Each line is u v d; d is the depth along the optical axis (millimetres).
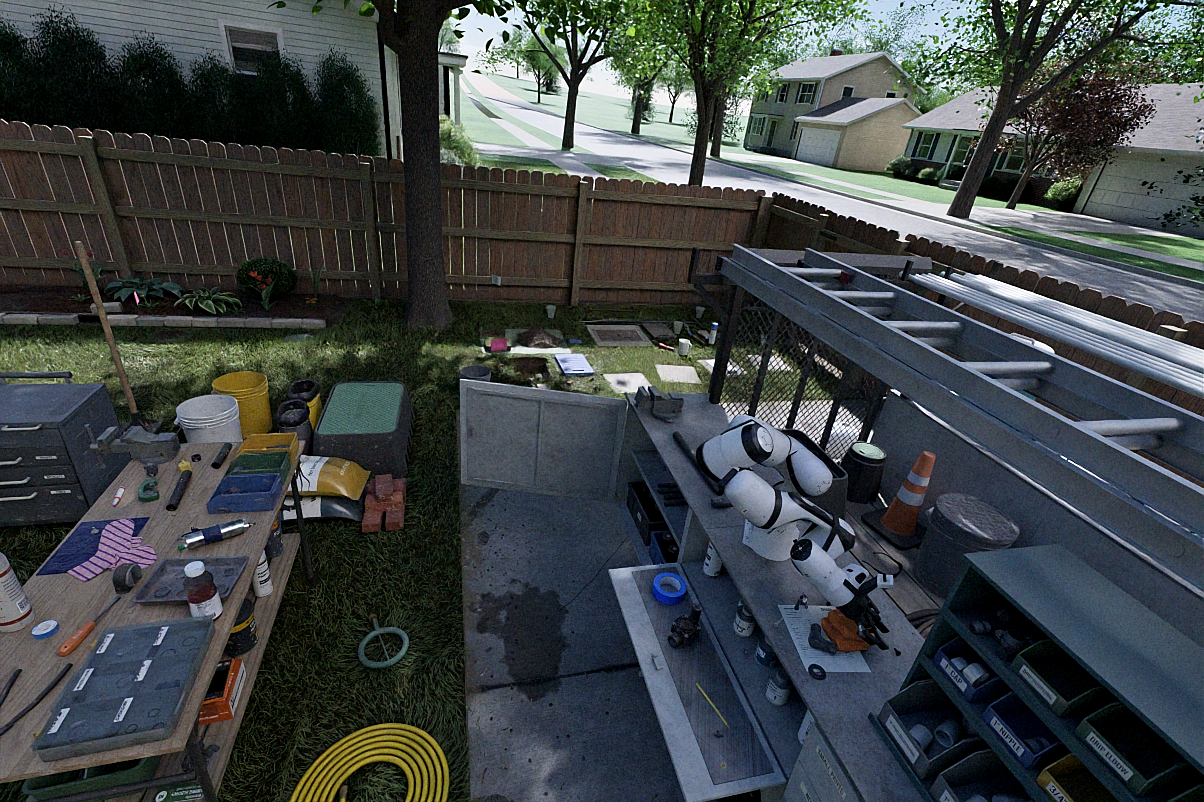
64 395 2867
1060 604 1074
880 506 3087
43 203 5367
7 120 9585
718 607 2020
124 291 5402
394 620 2655
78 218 5513
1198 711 899
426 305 5821
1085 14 18284
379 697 2315
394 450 3546
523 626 2698
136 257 5771
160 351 4795
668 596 1982
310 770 2040
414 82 4929
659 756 2228
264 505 2130
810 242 6362
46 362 4391
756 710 1684
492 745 2198
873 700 1425
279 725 2163
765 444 1446
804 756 1424
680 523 2458
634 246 6965
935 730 1340
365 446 3489
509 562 3056
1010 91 18378
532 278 6809
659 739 2287
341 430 3476
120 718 1378
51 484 2802
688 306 7524
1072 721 1047
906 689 1336
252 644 2152
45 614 1676
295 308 5784
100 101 10181
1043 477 1178
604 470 2966
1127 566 2113
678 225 6974
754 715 1686
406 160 5263
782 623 1610
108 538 1934
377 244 6244
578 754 2201
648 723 2341
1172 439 1282
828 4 11093
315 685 2340
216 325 5333
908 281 2745
